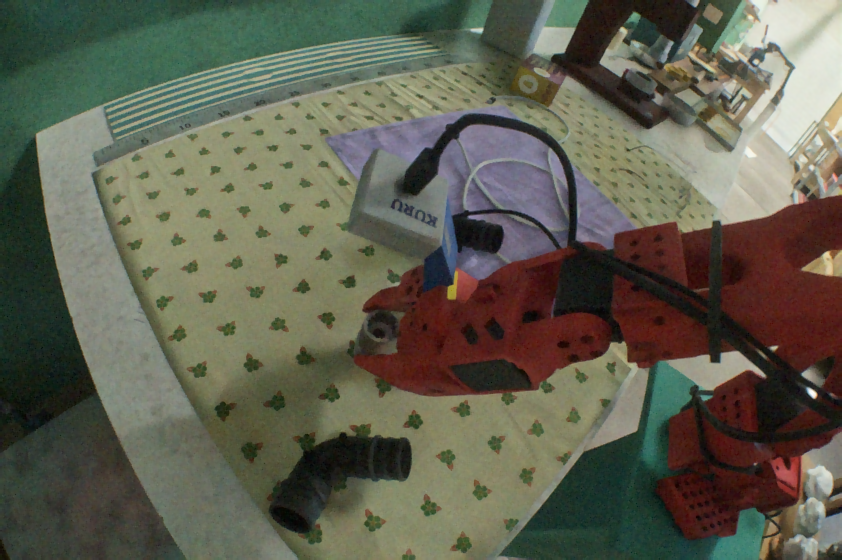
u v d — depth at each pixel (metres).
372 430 0.264
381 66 0.570
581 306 0.147
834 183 2.237
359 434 0.260
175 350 0.259
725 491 0.223
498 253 0.383
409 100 0.525
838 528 1.097
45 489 0.379
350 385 0.280
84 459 0.430
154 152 0.364
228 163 0.378
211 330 0.276
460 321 0.188
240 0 0.430
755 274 0.113
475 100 0.571
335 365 0.286
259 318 0.292
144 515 0.418
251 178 0.373
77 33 0.304
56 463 0.408
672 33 0.598
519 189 0.460
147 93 0.417
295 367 0.277
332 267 0.335
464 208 0.409
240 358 0.270
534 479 0.267
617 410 1.285
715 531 0.208
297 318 0.300
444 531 0.233
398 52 0.613
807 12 3.698
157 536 0.408
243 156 0.389
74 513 0.379
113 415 0.219
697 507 0.218
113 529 0.390
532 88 0.606
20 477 0.369
